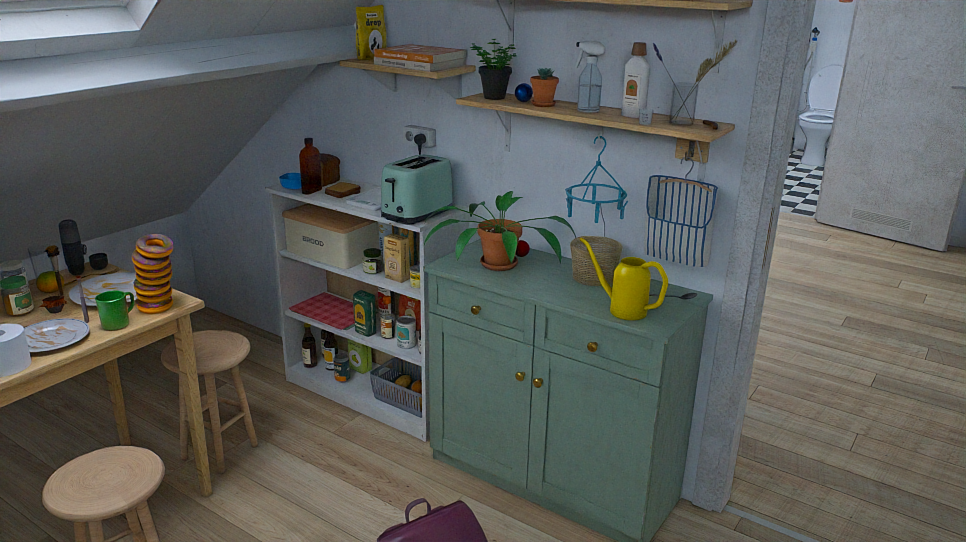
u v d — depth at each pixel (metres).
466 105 2.545
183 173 3.465
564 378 2.470
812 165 7.054
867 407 3.351
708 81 2.269
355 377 3.385
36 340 2.213
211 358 2.750
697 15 2.228
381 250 3.105
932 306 4.310
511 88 2.659
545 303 2.395
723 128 2.201
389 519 2.656
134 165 3.083
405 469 2.909
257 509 2.693
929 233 5.100
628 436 2.396
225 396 3.356
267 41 2.646
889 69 5.001
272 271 3.745
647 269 2.255
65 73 2.100
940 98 4.846
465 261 2.690
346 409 3.277
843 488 2.845
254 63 2.564
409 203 2.694
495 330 2.563
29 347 2.158
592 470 2.522
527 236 2.814
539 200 2.736
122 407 2.945
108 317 2.264
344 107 3.136
